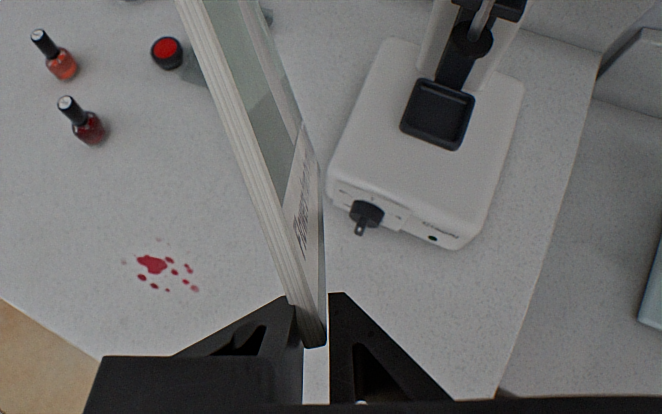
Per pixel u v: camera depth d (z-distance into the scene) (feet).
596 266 1.359
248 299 1.439
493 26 0.943
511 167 1.322
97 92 1.818
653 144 1.405
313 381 1.317
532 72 1.380
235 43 0.422
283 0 1.715
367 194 1.213
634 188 1.386
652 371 1.234
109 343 1.517
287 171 0.466
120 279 1.571
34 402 4.594
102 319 1.547
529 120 1.343
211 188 1.576
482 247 1.286
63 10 2.004
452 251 1.308
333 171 1.251
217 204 1.554
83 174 1.727
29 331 4.834
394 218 1.265
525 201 1.283
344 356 0.336
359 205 1.267
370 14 1.601
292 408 0.231
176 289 1.509
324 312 0.416
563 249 1.404
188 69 1.736
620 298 1.312
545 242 1.235
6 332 4.903
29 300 1.640
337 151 1.268
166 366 0.275
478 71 1.097
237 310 1.438
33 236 1.710
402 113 1.232
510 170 1.320
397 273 1.337
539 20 1.356
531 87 1.368
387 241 1.372
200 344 0.336
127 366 0.283
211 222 1.542
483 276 1.263
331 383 0.321
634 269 1.322
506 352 1.187
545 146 1.307
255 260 1.467
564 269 1.387
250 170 0.361
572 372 1.296
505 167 1.327
